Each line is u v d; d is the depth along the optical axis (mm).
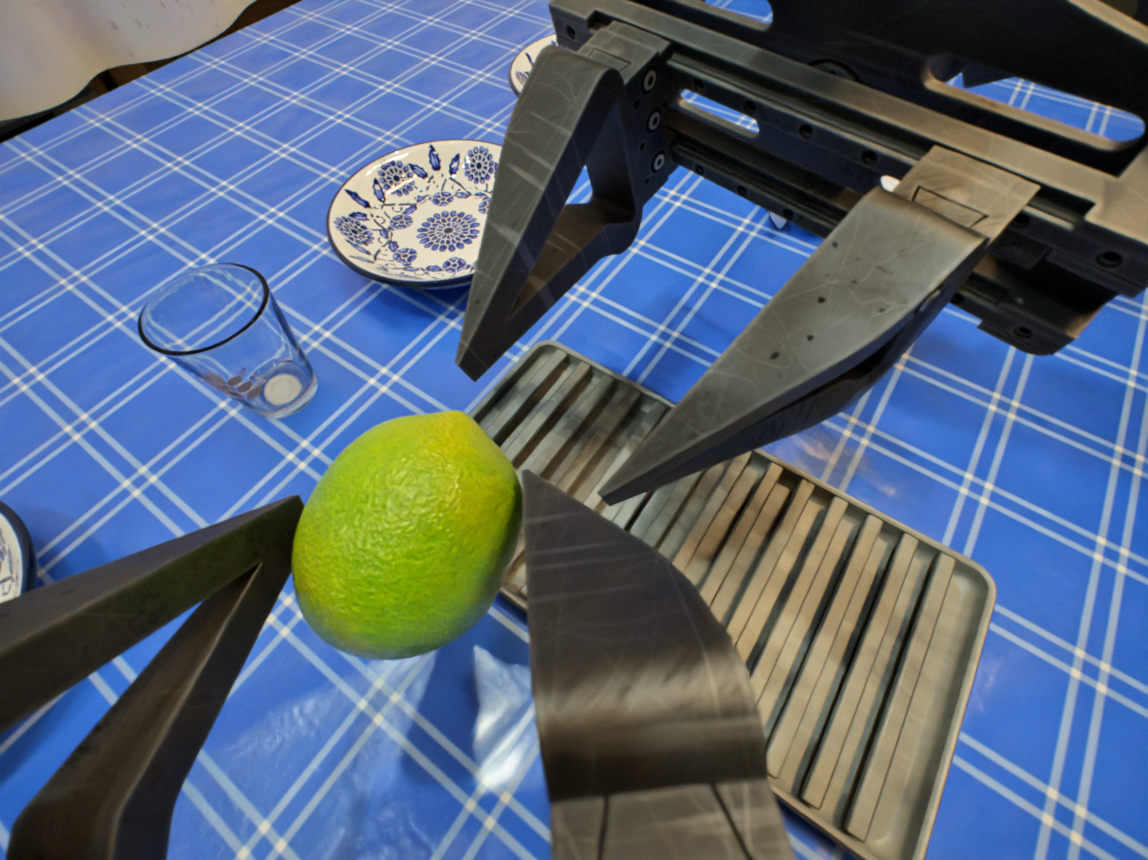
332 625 95
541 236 120
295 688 179
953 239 77
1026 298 103
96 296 280
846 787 159
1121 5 112
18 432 236
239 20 759
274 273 286
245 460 226
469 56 409
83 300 279
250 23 772
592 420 229
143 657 186
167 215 315
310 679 181
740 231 296
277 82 395
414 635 98
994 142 89
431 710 175
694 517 205
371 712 175
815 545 188
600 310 267
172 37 413
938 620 183
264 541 103
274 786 165
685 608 51
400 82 390
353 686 179
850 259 83
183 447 230
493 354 131
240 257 294
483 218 291
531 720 173
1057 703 172
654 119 128
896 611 185
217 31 437
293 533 112
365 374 249
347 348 258
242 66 409
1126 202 81
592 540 71
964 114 102
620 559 64
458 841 157
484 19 442
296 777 166
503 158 118
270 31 439
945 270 77
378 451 98
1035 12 83
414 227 288
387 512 92
